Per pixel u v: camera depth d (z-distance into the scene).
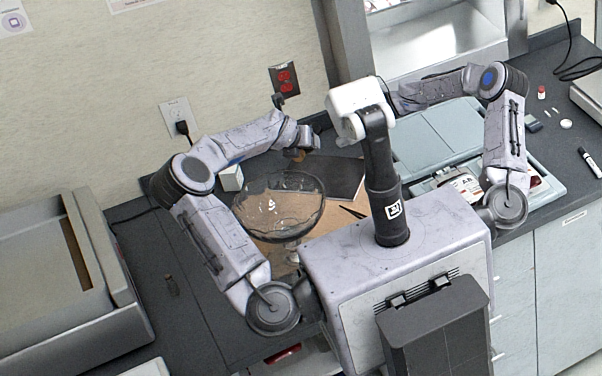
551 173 2.410
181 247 2.198
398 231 1.567
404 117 2.553
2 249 1.978
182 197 1.536
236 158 1.715
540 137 2.530
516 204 1.726
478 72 1.905
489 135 1.812
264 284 1.540
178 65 2.194
